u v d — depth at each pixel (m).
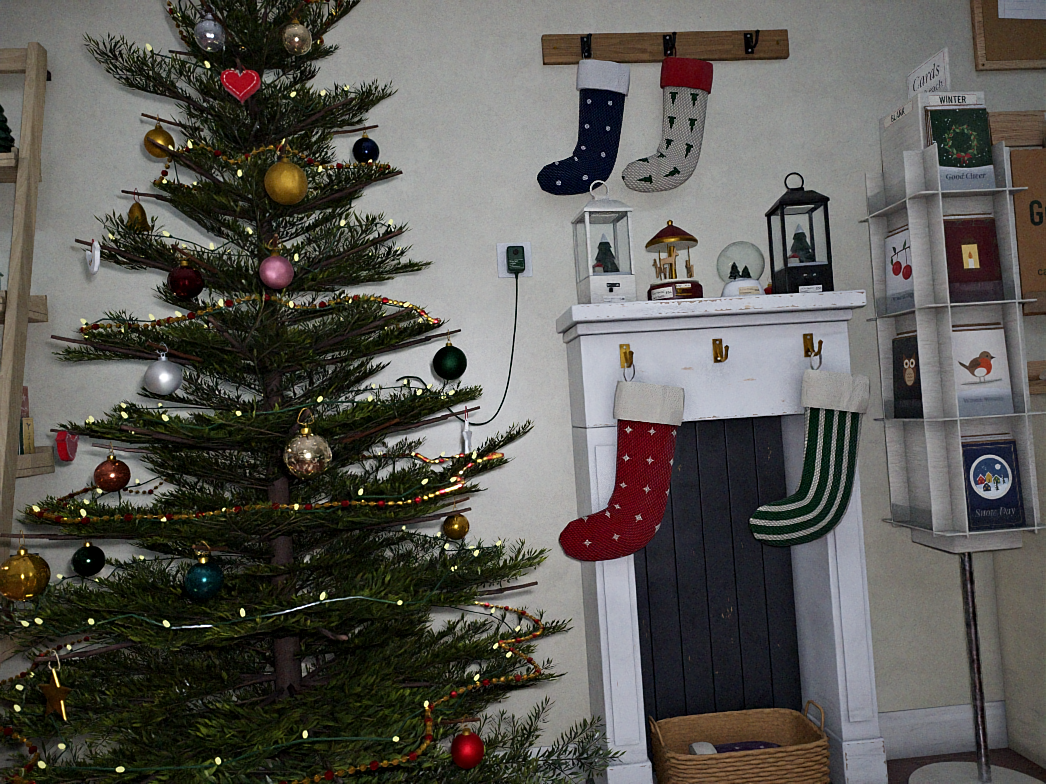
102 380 1.762
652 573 1.826
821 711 1.681
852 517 1.673
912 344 1.683
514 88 1.869
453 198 1.846
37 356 1.751
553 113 1.875
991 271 1.616
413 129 1.844
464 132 1.855
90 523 1.016
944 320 1.595
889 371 1.764
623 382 1.602
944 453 1.613
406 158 1.840
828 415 1.636
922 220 1.627
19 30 1.774
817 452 1.635
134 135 1.788
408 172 1.839
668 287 1.644
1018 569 1.826
